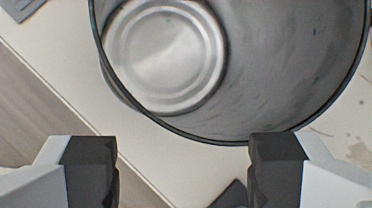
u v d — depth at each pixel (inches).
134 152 14.29
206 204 14.71
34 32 13.71
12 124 46.09
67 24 13.86
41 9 13.72
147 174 14.38
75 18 13.89
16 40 13.64
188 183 14.60
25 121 46.28
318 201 3.62
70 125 47.00
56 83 13.86
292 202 3.82
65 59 13.88
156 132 14.39
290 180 3.75
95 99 14.05
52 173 3.55
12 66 45.93
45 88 46.50
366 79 15.46
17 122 46.16
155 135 14.38
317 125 15.24
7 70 45.86
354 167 3.53
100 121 14.10
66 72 13.89
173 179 14.52
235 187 14.59
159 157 14.42
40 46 13.75
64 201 3.72
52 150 3.88
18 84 46.07
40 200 3.48
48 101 46.58
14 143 46.17
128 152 14.26
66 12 13.84
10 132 46.08
